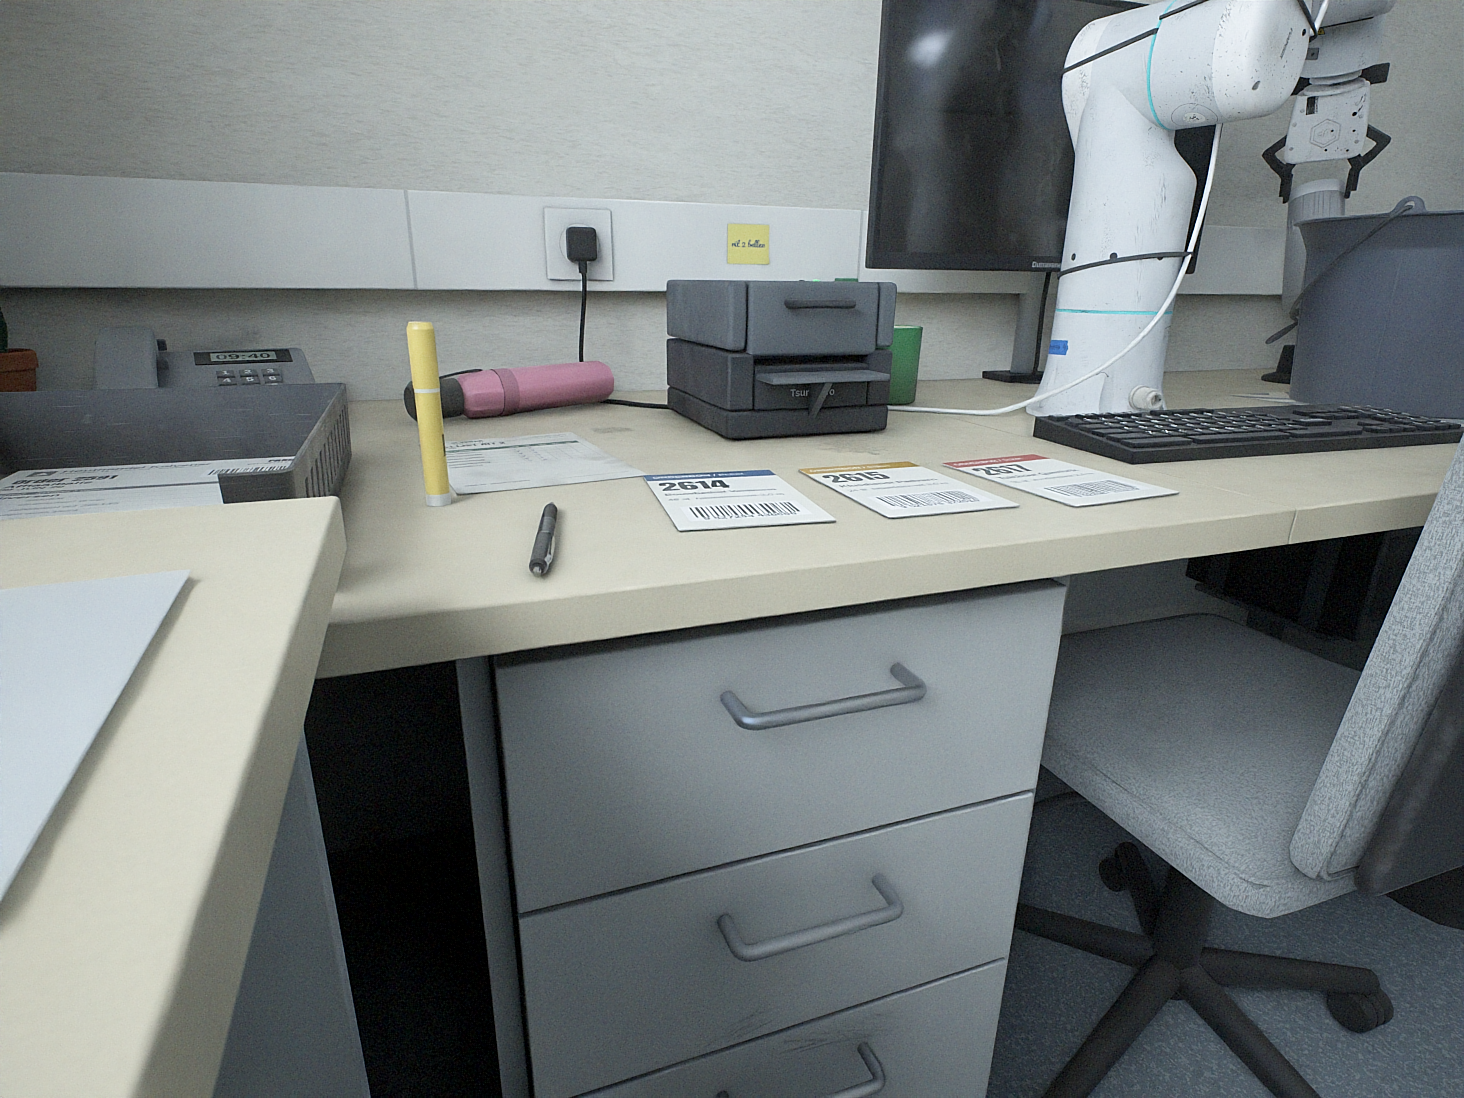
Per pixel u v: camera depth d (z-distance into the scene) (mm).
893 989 631
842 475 643
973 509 553
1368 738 541
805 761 528
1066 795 842
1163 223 843
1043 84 989
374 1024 1005
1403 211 891
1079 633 1035
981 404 1042
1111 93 833
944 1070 688
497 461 687
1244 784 723
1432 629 505
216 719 172
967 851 611
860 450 751
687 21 1017
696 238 1055
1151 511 560
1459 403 942
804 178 1130
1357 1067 964
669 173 1066
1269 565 1271
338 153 934
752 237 1079
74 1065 97
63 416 614
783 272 1110
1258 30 724
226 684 187
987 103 972
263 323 961
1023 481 631
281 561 267
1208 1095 928
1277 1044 992
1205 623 1077
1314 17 1086
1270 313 1512
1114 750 784
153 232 858
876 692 492
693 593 426
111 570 257
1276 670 932
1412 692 525
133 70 849
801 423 799
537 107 989
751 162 1098
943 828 594
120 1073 96
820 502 574
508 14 949
